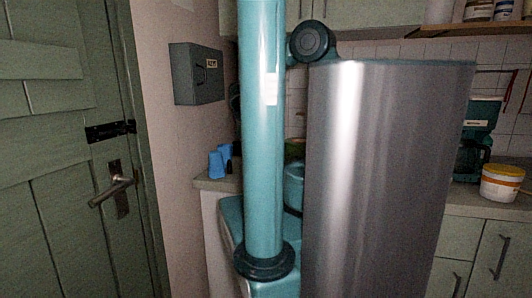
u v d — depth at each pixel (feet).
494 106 2.644
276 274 1.012
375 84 0.794
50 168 1.557
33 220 1.509
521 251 2.447
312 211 1.020
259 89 0.850
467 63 0.906
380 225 0.981
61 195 1.664
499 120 3.852
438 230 1.127
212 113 3.743
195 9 3.090
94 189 1.907
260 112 0.872
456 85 0.919
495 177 2.451
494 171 2.450
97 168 1.883
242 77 0.875
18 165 1.391
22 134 1.401
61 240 1.682
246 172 0.968
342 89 0.793
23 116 1.348
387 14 2.984
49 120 1.535
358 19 3.071
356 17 3.071
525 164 3.572
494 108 2.650
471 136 3.140
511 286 2.563
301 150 3.834
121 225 2.146
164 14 2.518
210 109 3.669
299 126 4.645
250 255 1.062
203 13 3.291
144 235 2.441
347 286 1.011
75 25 1.591
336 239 0.940
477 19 3.200
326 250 0.972
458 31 3.319
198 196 3.464
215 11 3.630
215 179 3.134
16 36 1.291
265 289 0.999
